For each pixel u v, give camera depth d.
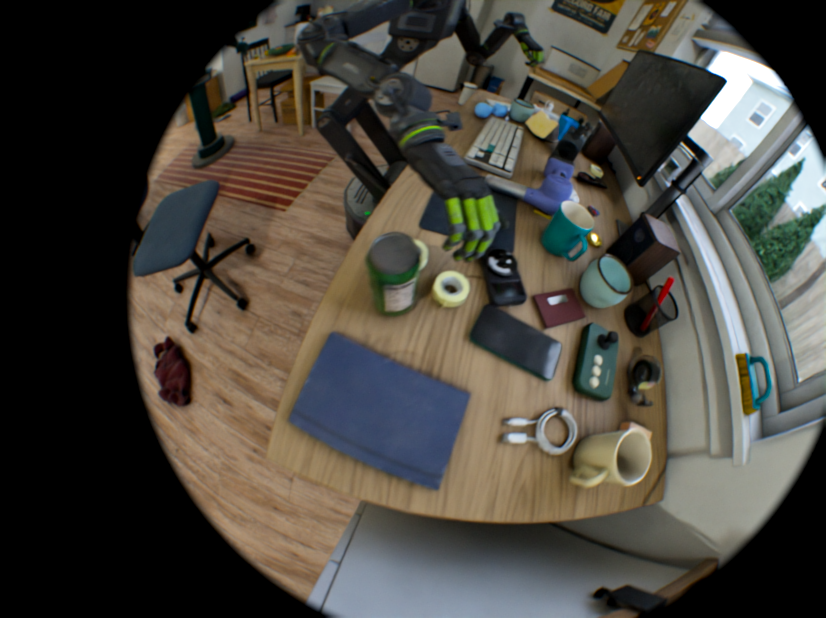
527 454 0.321
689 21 0.406
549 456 0.327
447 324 0.385
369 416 0.274
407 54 0.527
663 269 0.600
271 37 1.391
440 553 0.312
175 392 0.474
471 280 0.438
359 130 1.743
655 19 0.630
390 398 0.294
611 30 1.055
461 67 2.406
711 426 0.314
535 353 0.398
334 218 1.258
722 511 0.197
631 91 0.532
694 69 0.273
